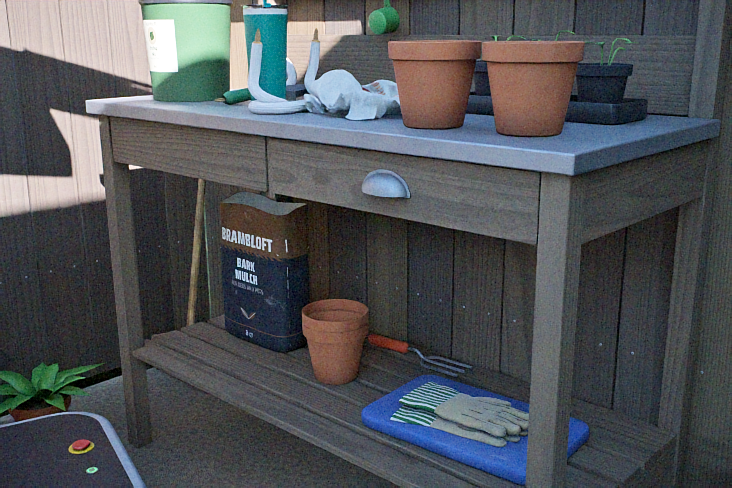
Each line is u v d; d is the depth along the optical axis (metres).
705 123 1.351
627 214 1.232
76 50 2.211
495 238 1.856
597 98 1.356
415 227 2.016
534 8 1.674
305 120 1.424
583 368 1.765
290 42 2.119
